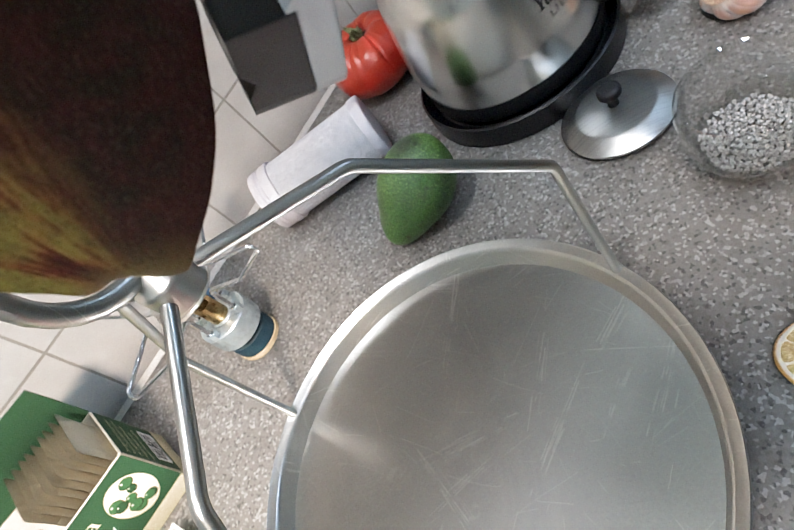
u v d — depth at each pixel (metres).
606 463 0.338
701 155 0.411
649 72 0.459
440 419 0.409
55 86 0.063
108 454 0.469
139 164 0.068
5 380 0.535
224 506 0.479
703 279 0.366
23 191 0.064
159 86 0.069
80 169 0.066
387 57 0.606
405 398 0.433
